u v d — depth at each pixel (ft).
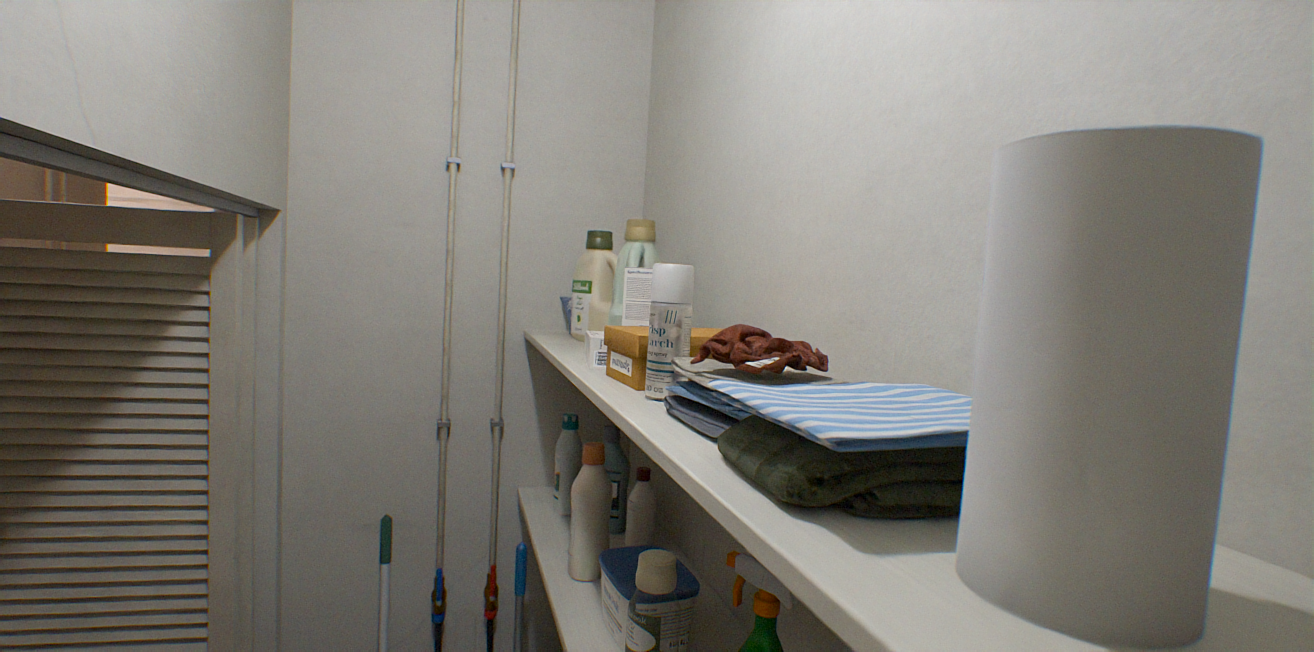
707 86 4.427
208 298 4.369
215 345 4.368
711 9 4.401
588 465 4.068
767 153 3.542
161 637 4.456
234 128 3.753
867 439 1.308
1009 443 1.044
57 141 2.195
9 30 1.832
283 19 4.683
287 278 5.068
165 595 4.477
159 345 4.325
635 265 3.988
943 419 1.553
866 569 1.176
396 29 5.138
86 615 4.380
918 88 2.387
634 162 5.773
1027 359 1.018
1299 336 1.278
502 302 5.423
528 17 5.414
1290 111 1.302
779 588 2.626
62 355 4.224
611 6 5.600
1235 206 0.912
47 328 4.178
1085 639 0.965
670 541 4.722
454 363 5.482
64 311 4.194
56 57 2.057
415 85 5.213
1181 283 0.909
